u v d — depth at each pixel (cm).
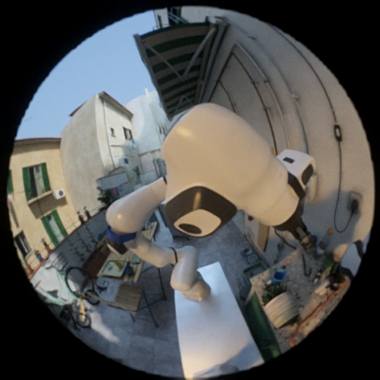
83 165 366.2
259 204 9.7
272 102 38.6
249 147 7.0
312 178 28.5
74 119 265.8
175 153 8.6
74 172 367.3
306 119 22.2
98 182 256.5
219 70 62.5
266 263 93.8
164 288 107.2
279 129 45.8
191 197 10.2
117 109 508.6
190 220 11.6
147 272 139.3
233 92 69.7
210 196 9.8
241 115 79.7
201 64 66.7
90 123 305.8
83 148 339.8
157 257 38.1
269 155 7.5
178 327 26.1
